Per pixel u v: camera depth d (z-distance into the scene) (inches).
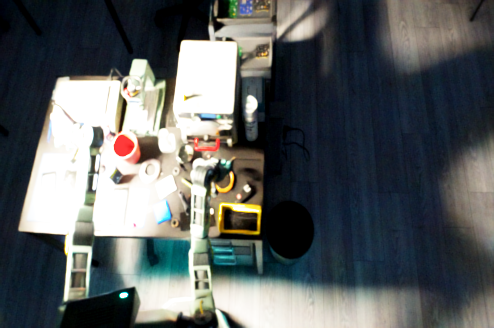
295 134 96.33
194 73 57.75
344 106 98.19
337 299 81.90
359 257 84.67
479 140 92.48
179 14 112.39
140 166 63.59
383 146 93.59
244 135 64.39
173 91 68.39
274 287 83.57
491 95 96.54
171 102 67.37
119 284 86.06
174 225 59.35
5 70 109.40
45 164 64.72
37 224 61.17
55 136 65.66
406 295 81.29
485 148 91.66
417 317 79.62
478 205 86.95
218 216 59.66
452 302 80.14
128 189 62.17
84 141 50.31
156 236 59.21
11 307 85.74
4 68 109.68
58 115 64.73
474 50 101.56
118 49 109.28
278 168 91.44
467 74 99.11
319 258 85.13
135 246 88.86
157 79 68.16
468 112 95.29
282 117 71.31
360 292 82.11
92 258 88.54
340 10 109.04
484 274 81.61
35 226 61.07
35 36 113.04
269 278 84.30
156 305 83.92
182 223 59.44
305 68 103.05
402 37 104.43
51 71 108.09
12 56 111.02
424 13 106.80
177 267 86.49
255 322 81.34
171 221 59.59
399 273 82.96
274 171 92.81
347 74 101.48
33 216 61.57
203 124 57.04
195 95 56.38
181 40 104.16
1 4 118.69
